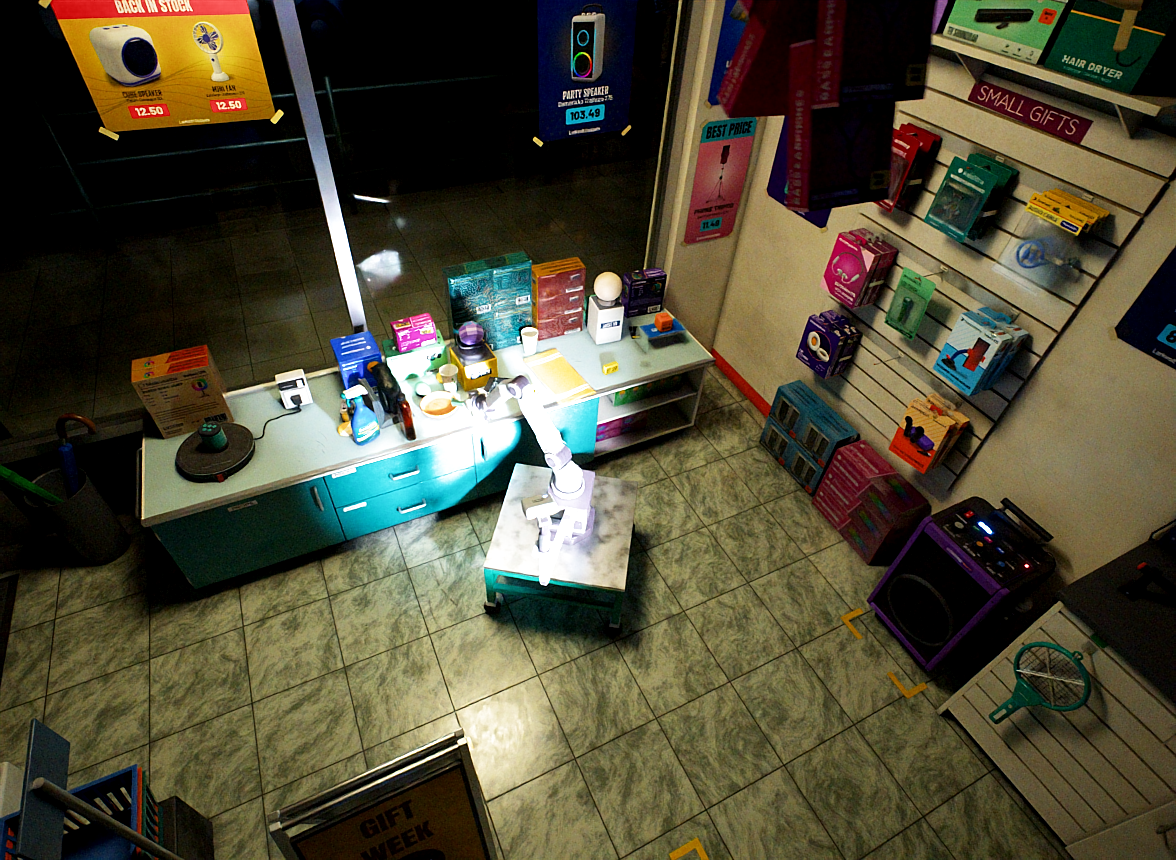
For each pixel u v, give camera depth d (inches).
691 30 100.54
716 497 123.13
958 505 90.33
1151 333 71.06
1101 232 72.31
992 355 81.95
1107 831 73.92
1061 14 63.77
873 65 18.78
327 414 103.95
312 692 92.73
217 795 82.62
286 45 78.88
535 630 101.48
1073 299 76.84
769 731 91.70
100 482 107.94
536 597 97.42
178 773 84.26
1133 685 67.43
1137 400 74.25
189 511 89.04
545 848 80.05
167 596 102.66
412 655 97.52
